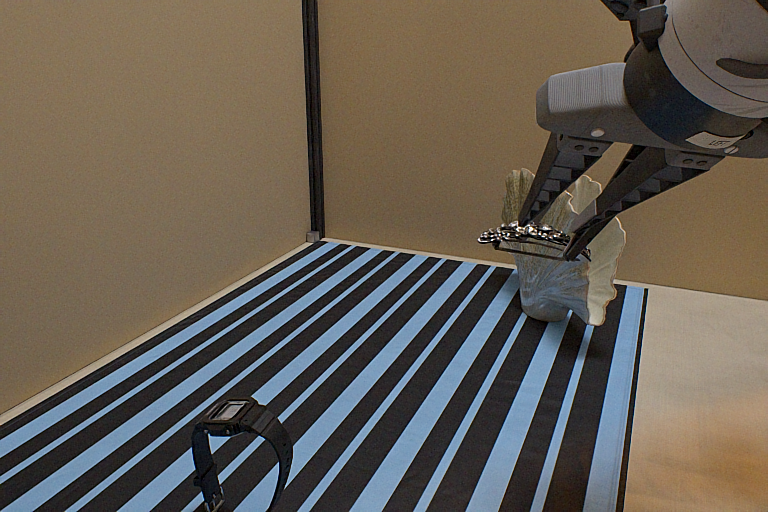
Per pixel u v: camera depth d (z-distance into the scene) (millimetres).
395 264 1065
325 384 704
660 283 980
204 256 913
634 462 582
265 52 982
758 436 621
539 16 933
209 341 801
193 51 836
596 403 671
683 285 968
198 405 666
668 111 251
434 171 1074
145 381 711
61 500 535
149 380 713
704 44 220
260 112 991
